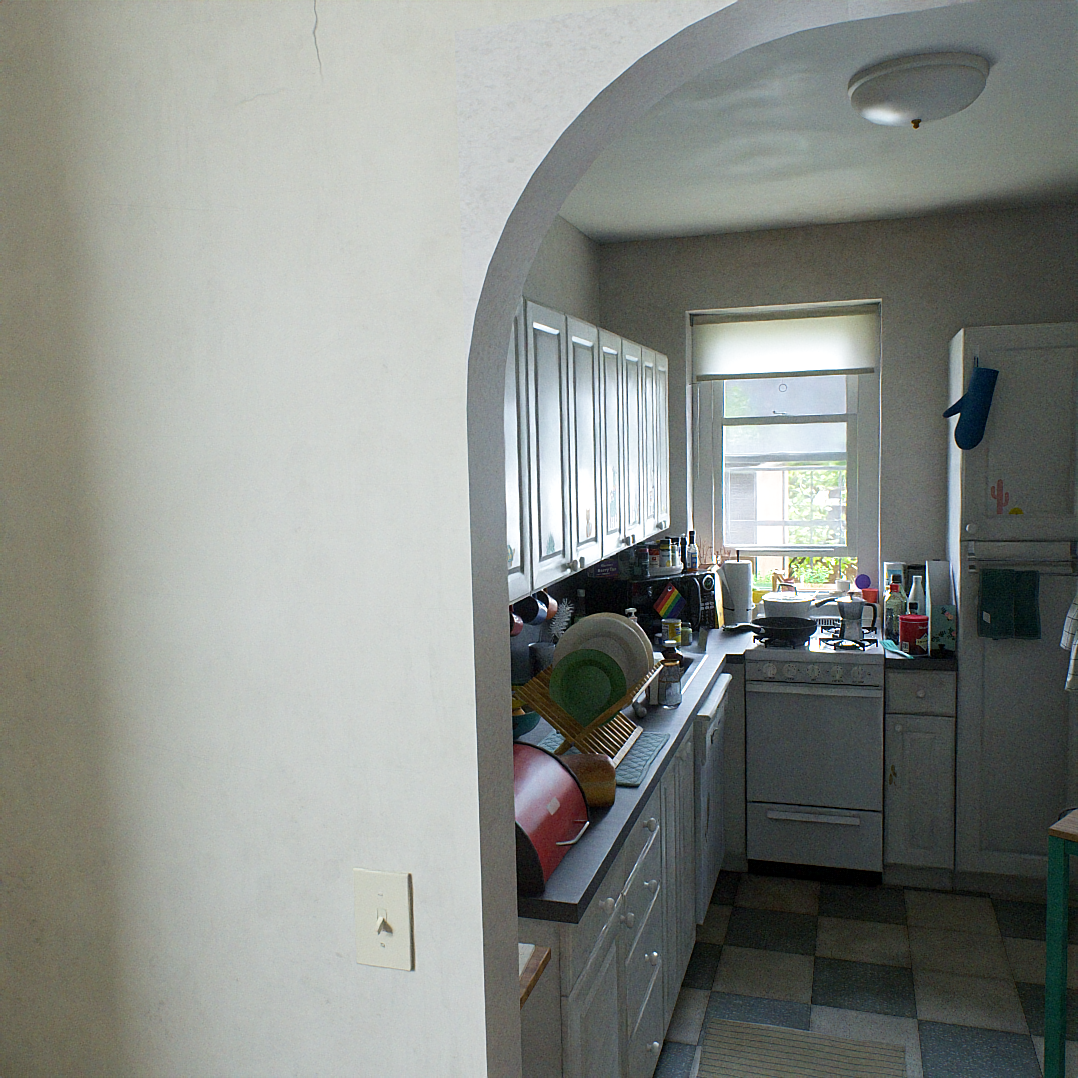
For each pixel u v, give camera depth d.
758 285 4.405
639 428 3.885
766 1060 2.851
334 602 1.140
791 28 1.039
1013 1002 3.122
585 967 1.971
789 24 1.029
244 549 1.168
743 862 4.096
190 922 1.242
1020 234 4.086
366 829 1.156
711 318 4.584
